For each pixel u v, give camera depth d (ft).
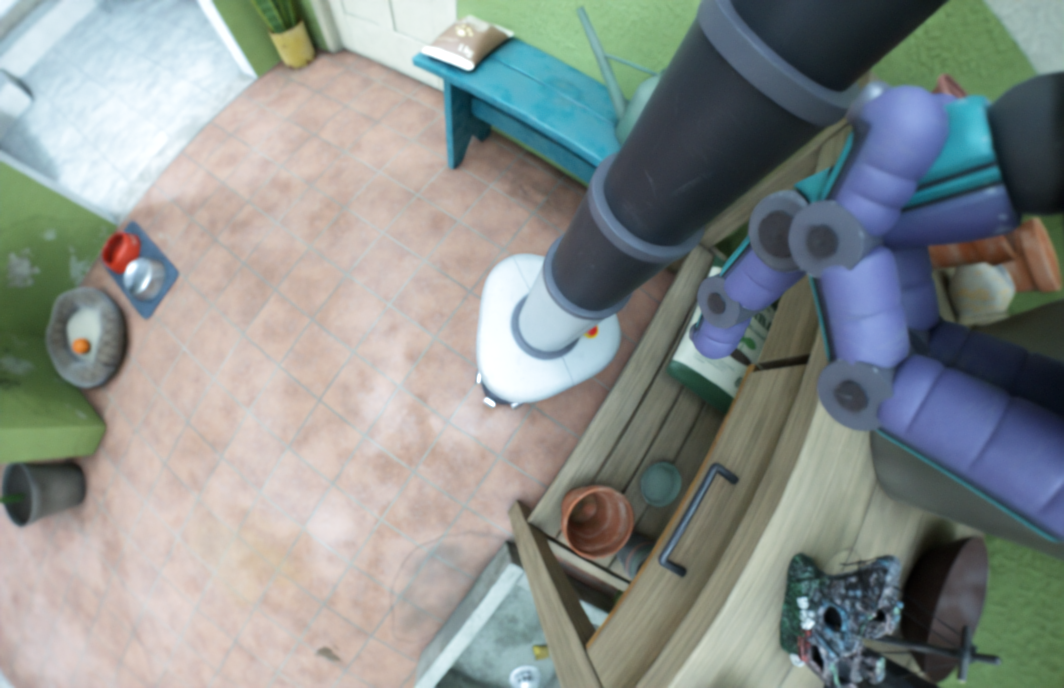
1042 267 0.699
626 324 3.754
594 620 2.732
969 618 0.624
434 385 3.409
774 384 1.094
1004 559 0.734
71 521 2.524
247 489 3.001
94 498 2.641
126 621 2.469
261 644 2.745
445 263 3.595
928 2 0.188
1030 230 0.727
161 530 2.758
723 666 0.634
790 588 0.664
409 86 3.889
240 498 2.974
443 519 3.235
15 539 2.268
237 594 2.801
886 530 0.752
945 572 0.601
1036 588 0.559
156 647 2.491
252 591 2.836
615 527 2.383
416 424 3.334
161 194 3.258
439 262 3.589
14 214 1.814
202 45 3.635
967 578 0.681
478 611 2.631
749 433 1.079
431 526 3.210
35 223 2.076
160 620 2.568
